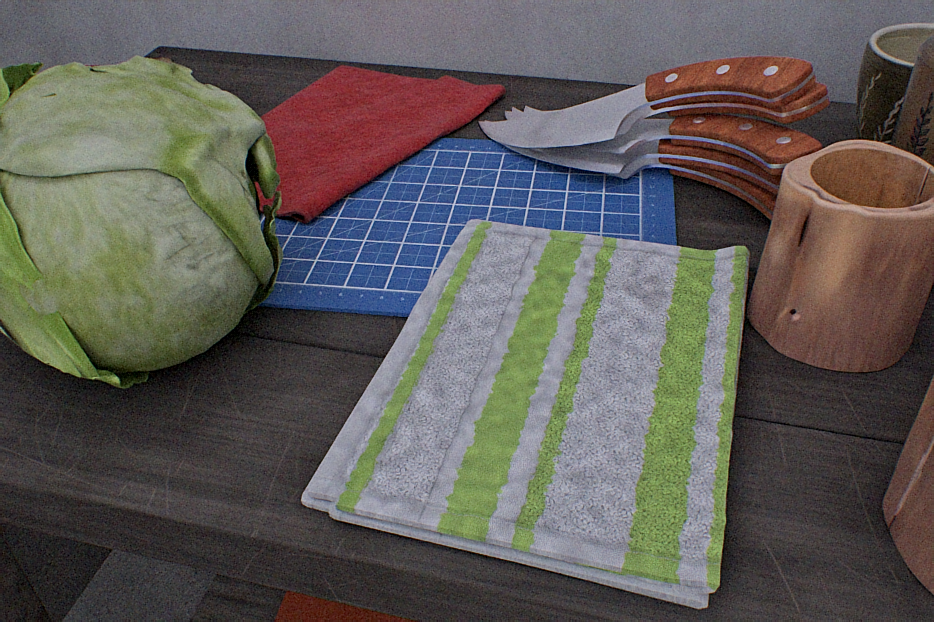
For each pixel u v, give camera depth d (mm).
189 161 411
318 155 653
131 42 874
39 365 485
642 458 401
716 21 708
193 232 412
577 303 488
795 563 369
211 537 399
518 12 748
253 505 403
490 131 679
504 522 375
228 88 774
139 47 875
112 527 419
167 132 413
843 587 359
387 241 567
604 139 588
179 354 445
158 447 433
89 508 413
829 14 682
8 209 389
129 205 395
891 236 410
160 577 1313
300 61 818
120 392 466
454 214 590
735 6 697
